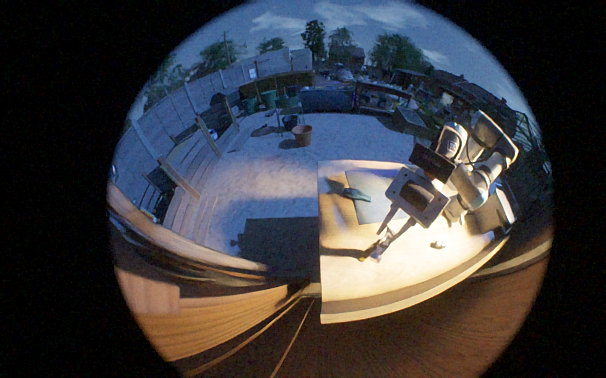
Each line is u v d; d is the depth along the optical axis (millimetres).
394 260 352
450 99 11009
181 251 124
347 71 5957
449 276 243
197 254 162
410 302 195
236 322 113
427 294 200
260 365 89
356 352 154
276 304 273
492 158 141
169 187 952
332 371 98
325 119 2364
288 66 3676
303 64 3726
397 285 315
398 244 377
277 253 1098
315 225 1247
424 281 309
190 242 150
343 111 2560
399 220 418
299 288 573
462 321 111
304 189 1446
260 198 1373
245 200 1354
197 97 1237
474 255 340
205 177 1474
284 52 2922
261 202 1348
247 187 1446
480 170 170
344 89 2167
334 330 279
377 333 224
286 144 1875
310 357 142
